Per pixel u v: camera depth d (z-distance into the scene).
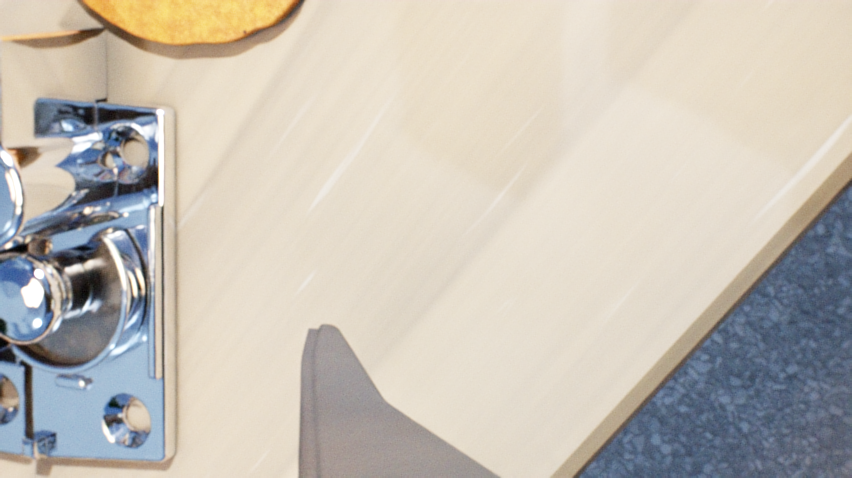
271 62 0.218
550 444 0.211
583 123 0.201
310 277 0.222
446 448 0.113
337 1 0.213
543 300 0.207
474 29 0.205
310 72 0.216
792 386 0.956
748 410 0.970
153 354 0.229
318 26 0.214
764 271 0.198
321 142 0.217
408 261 0.215
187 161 0.227
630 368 0.204
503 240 0.208
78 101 0.224
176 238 0.230
